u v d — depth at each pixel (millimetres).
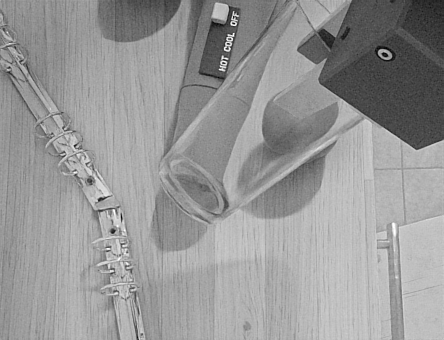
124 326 567
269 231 589
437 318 1371
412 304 1376
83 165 596
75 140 602
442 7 259
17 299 577
